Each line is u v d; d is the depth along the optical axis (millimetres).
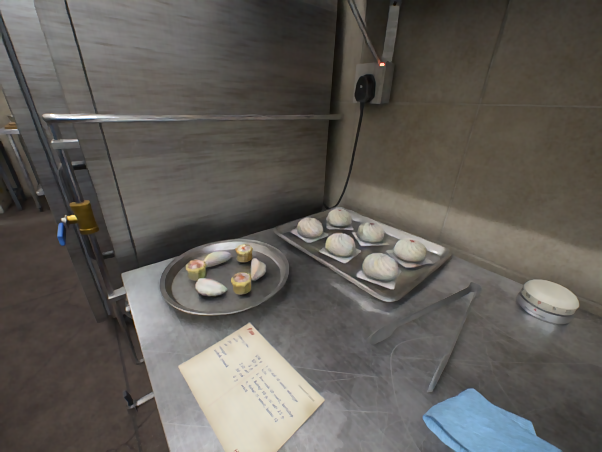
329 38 649
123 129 455
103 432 976
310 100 678
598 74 373
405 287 443
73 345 1313
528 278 497
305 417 271
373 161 706
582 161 406
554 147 426
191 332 368
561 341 373
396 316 408
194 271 455
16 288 1688
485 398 290
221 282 469
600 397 301
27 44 838
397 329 384
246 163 627
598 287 425
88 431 978
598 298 429
